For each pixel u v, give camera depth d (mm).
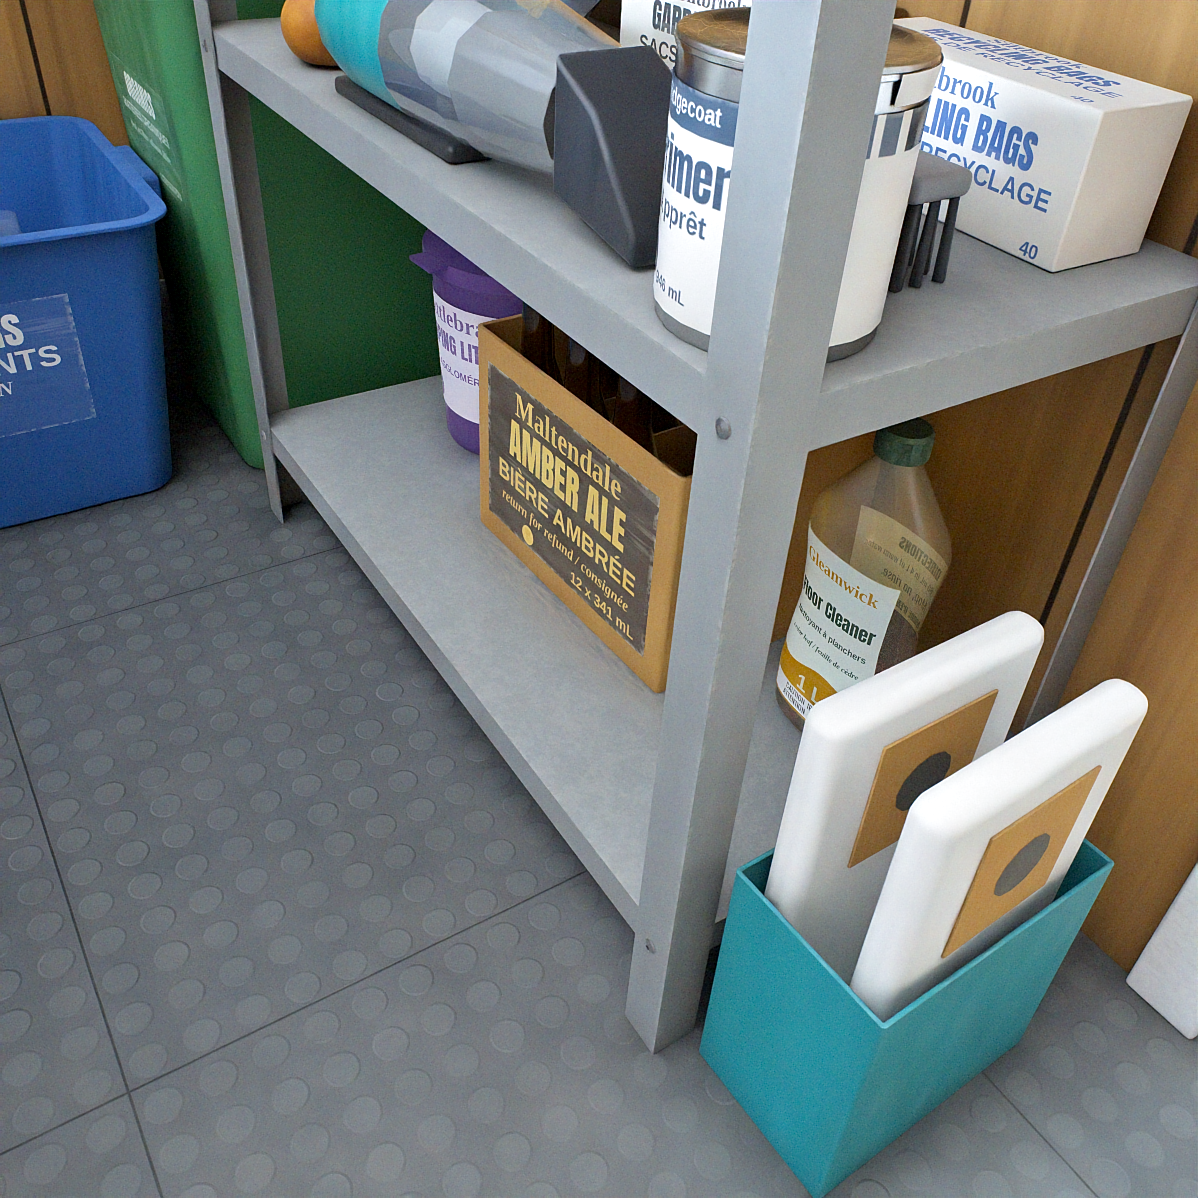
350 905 848
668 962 700
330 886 861
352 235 1191
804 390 468
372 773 954
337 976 800
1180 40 608
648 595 837
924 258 565
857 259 472
